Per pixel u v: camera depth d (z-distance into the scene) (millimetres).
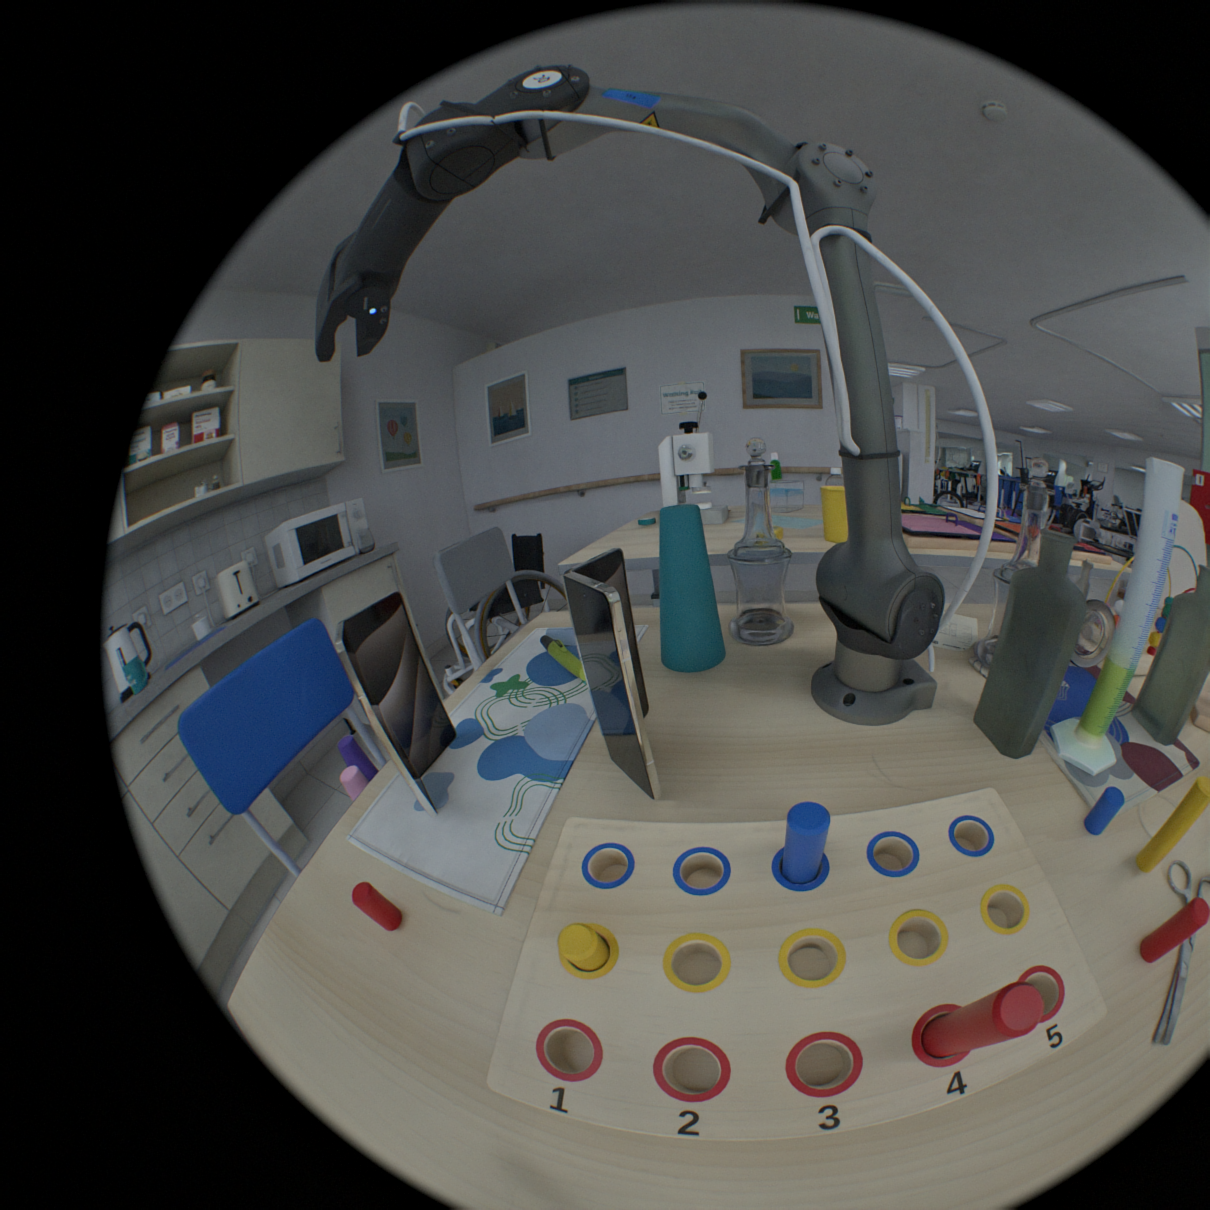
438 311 1395
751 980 116
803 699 350
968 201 702
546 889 154
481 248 961
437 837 193
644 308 1750
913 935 137
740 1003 106
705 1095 67
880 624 263
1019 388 3765
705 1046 88
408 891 149
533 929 131
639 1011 101
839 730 306
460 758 271
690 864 182
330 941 88
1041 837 175
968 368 130
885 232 1189
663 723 327
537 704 350
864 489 250
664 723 327
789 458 2185
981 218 793
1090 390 2680
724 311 1760
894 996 100
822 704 331
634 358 1915
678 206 1050
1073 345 1773
